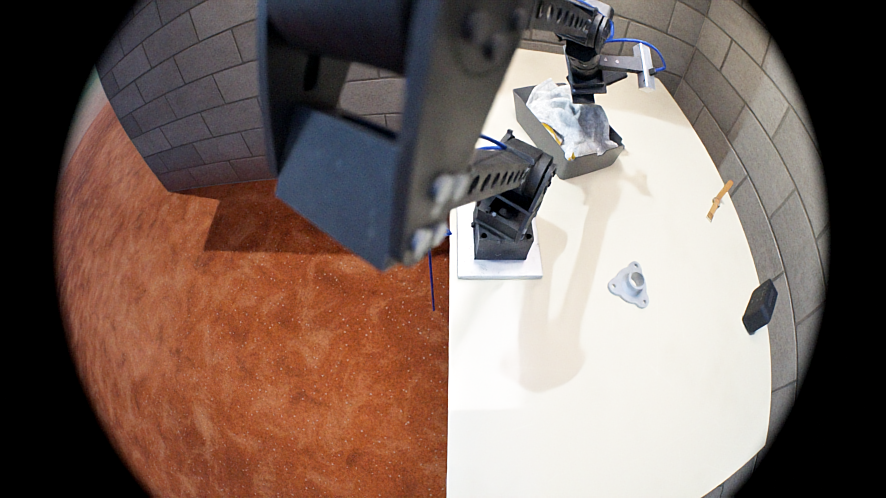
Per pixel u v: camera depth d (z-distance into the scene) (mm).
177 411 1028
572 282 540
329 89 132
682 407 404
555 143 613
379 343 1292
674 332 481
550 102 694
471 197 236
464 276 535
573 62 443
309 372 1217
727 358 436
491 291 534
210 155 1506
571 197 632
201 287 1390
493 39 80
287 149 128
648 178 668
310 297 1387
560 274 548
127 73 804
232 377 1172
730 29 575
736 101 718
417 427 1118
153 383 1076
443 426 1121
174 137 1323
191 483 819
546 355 478
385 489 975
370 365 1244
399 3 56
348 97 1292
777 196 580
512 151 402
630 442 389
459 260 548
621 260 560
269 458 998
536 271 537
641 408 417
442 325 1333
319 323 1328
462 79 81
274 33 89
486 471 387
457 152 106
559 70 893
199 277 1419
